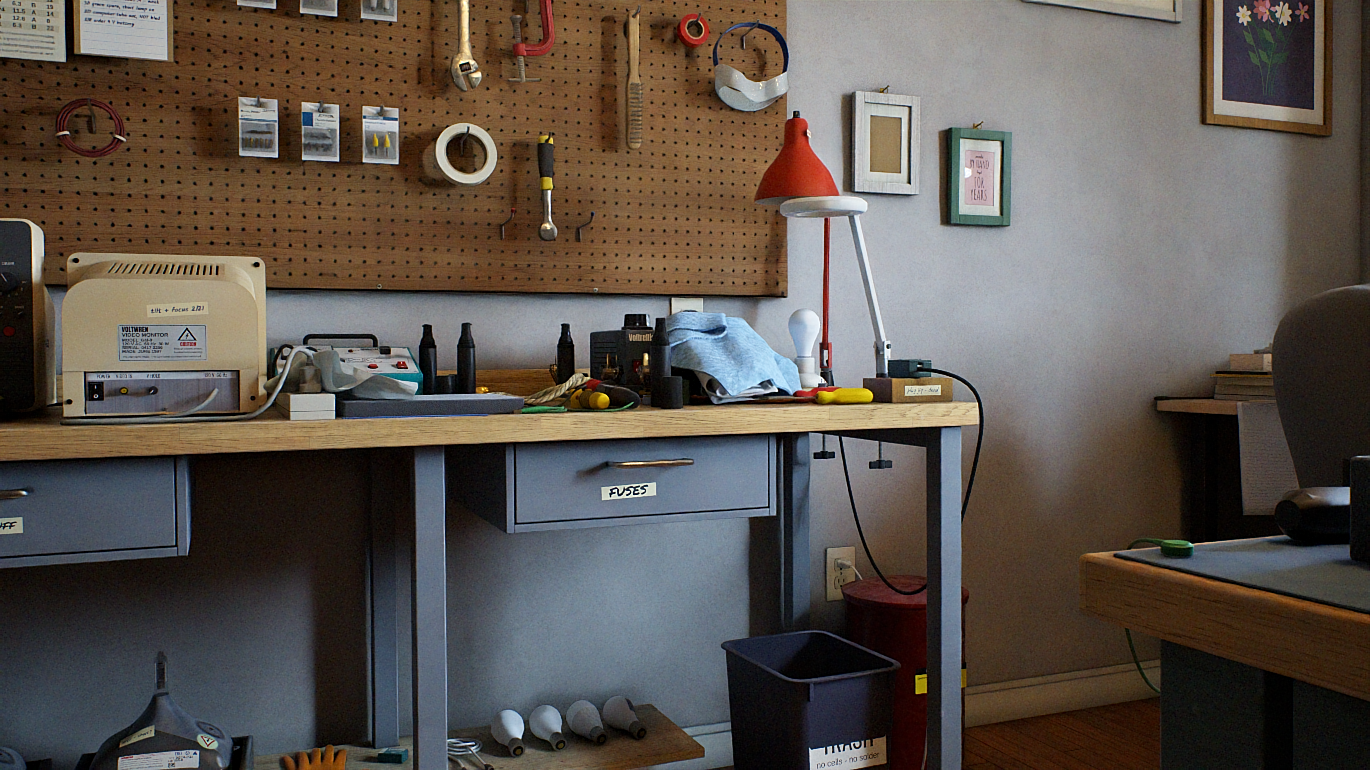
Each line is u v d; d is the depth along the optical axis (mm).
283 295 1973
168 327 1422
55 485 1346
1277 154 2892
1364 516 525
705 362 1765
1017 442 2591
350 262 2016
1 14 1735
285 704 1987
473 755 1938
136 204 1857
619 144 2178
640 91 2151
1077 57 2638
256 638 1967
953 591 1821
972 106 2526
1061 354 2636
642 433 1596
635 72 2145
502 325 2124
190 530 1520
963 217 2496
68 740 1857
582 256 2154
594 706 2052
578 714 2023
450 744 1952
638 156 2194
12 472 1329
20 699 1830
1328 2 2931
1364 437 2014
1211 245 2811
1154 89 2730
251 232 1926
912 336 2476
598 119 2161
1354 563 523
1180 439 2783
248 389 1460
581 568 2193
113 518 1371
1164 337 2757
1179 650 542
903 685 2177
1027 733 2494
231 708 1953
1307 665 444
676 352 1839
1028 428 2603
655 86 2205
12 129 1787
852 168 2397
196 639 1929
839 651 2051
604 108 2165
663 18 2208
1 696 1819
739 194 2279
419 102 2031
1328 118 2939
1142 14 2690
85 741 1867
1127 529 2723
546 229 2072
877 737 1865
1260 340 2881
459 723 2106
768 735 1881
